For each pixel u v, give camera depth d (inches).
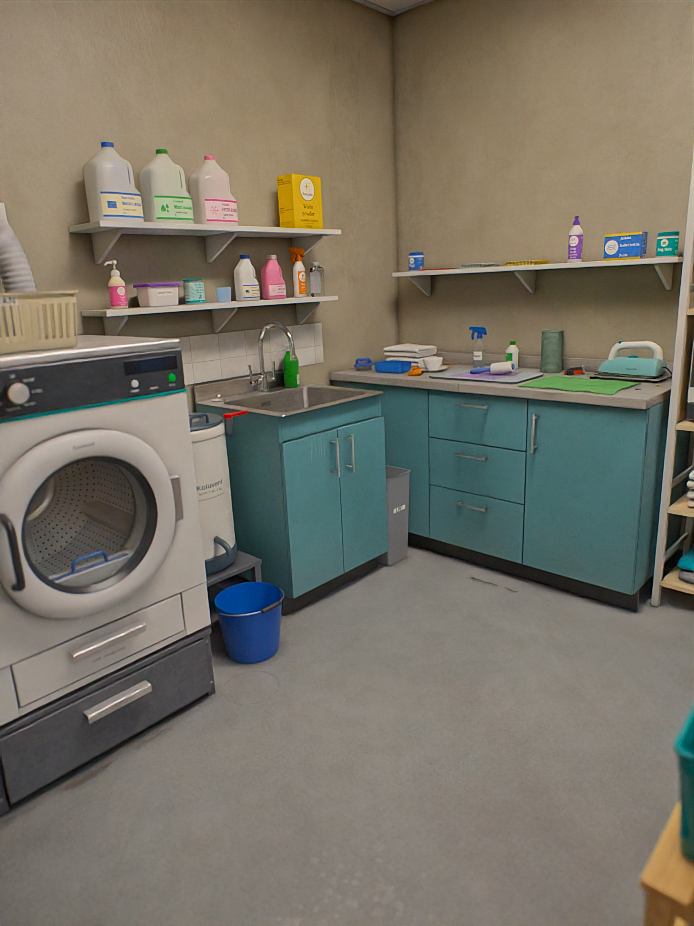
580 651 93.98
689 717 42.43
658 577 103.92
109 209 89.01
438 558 127.40
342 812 67.31
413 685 87.86
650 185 107.32
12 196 86.42
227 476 100.05
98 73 92.11
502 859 61.05
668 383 104.35
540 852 61.61
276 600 99.22
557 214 118.94
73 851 64.07
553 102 114.99
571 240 112.83
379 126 135.33
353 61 127.23
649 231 108.98
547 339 119.61
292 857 62.28
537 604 107.91
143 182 94.63
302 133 120.69
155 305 97.48
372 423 112.80
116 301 93.84
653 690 84.54
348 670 91.93
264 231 106.10
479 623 102.82
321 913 56.61
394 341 149.77
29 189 87.82
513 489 111.58
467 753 74.85
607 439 98.24
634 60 104.85
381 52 132.46
